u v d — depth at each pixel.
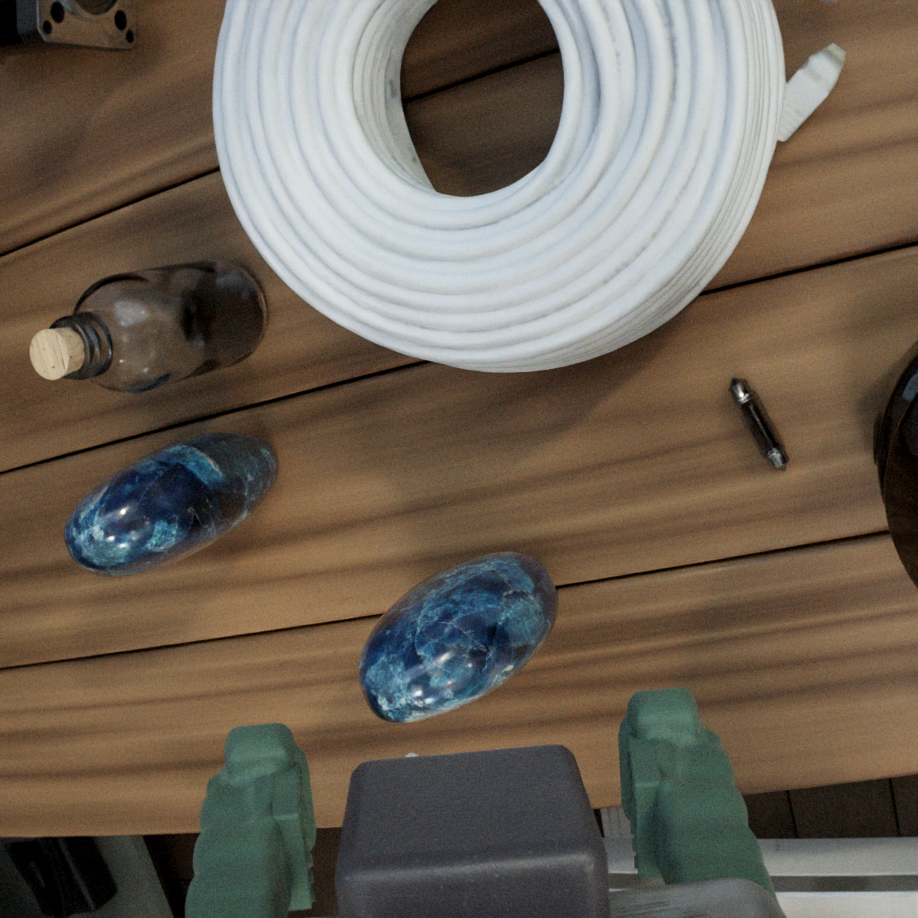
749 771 0.401
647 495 0.391
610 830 0.820
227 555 0.457
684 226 0.311
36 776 0.529
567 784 0.149
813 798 0.979
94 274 0.448
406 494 0.422
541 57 0.370
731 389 0.365
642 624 0.402
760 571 0.383
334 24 0.330
